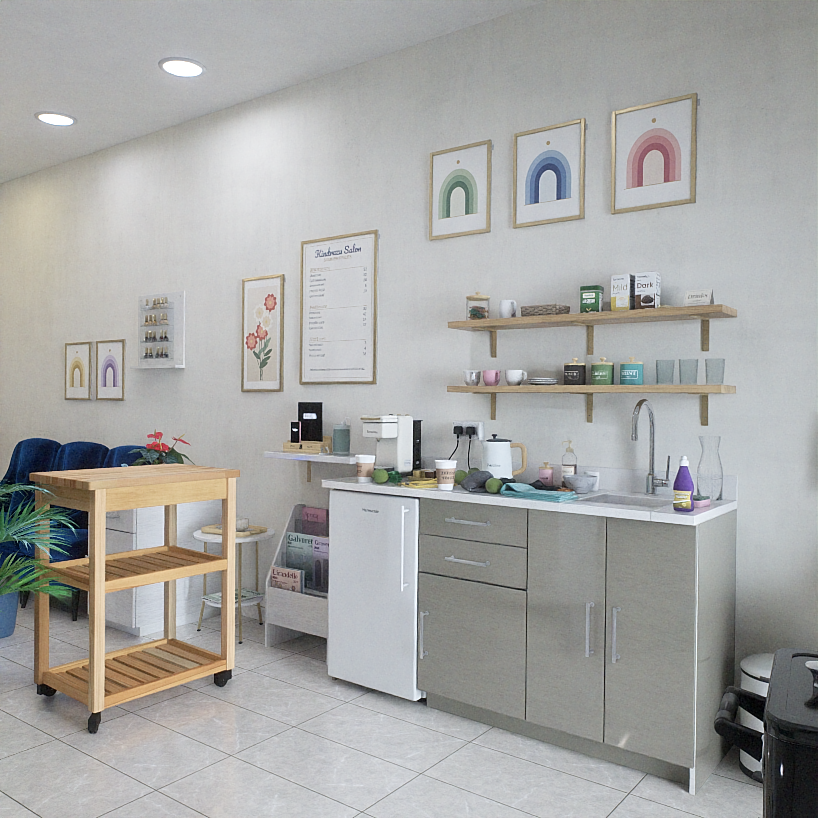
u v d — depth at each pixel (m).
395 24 3.519
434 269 3.650
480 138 3.495
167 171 4.891
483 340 3.488
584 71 3.192
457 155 3.555
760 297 2.786
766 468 2.775
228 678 3.377
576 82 3.214
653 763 2.595
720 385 2.678
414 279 3.721
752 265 2.802
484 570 2.913
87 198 5.447
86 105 4.533
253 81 4.166
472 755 2.728
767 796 1.037
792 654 1.286
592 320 2.993
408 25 3.527
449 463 3.046
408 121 3.740
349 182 3.970
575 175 3.204
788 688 1.140
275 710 3.105
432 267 3.657
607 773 2.606
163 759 2.674
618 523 2.594
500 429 3.436
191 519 4.270
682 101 2.939
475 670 2.936
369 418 3.391
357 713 3.083
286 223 4.247
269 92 4.314
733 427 2.843
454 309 3.582
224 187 4.560
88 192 5.439
